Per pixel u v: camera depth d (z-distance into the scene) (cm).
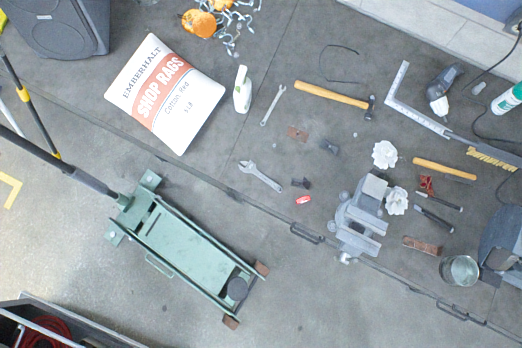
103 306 235.4
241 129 169.9
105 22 171.1
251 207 246.4
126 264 239.8
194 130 163.7
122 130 169.6
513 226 139.0
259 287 237.7
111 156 251.8
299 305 236.0
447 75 167.7
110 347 204.1
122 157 251.7
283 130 169.9
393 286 238.2
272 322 234.2
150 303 235.8
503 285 158.7
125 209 233.8
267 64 175.3
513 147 168.9
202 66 175.0
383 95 172.9
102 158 251.6
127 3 180.3
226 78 174.0
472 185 165.1
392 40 177.6
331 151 167.0
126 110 165.1
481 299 157.7
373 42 177.4
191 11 178.3
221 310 235.3
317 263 240.4
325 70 174.9
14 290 236.8
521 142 168.6
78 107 171.3
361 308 235.8
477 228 162.7
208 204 246.6
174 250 227.3
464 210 164.0
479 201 164.7
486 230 155.4
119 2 180.4
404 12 170.5
